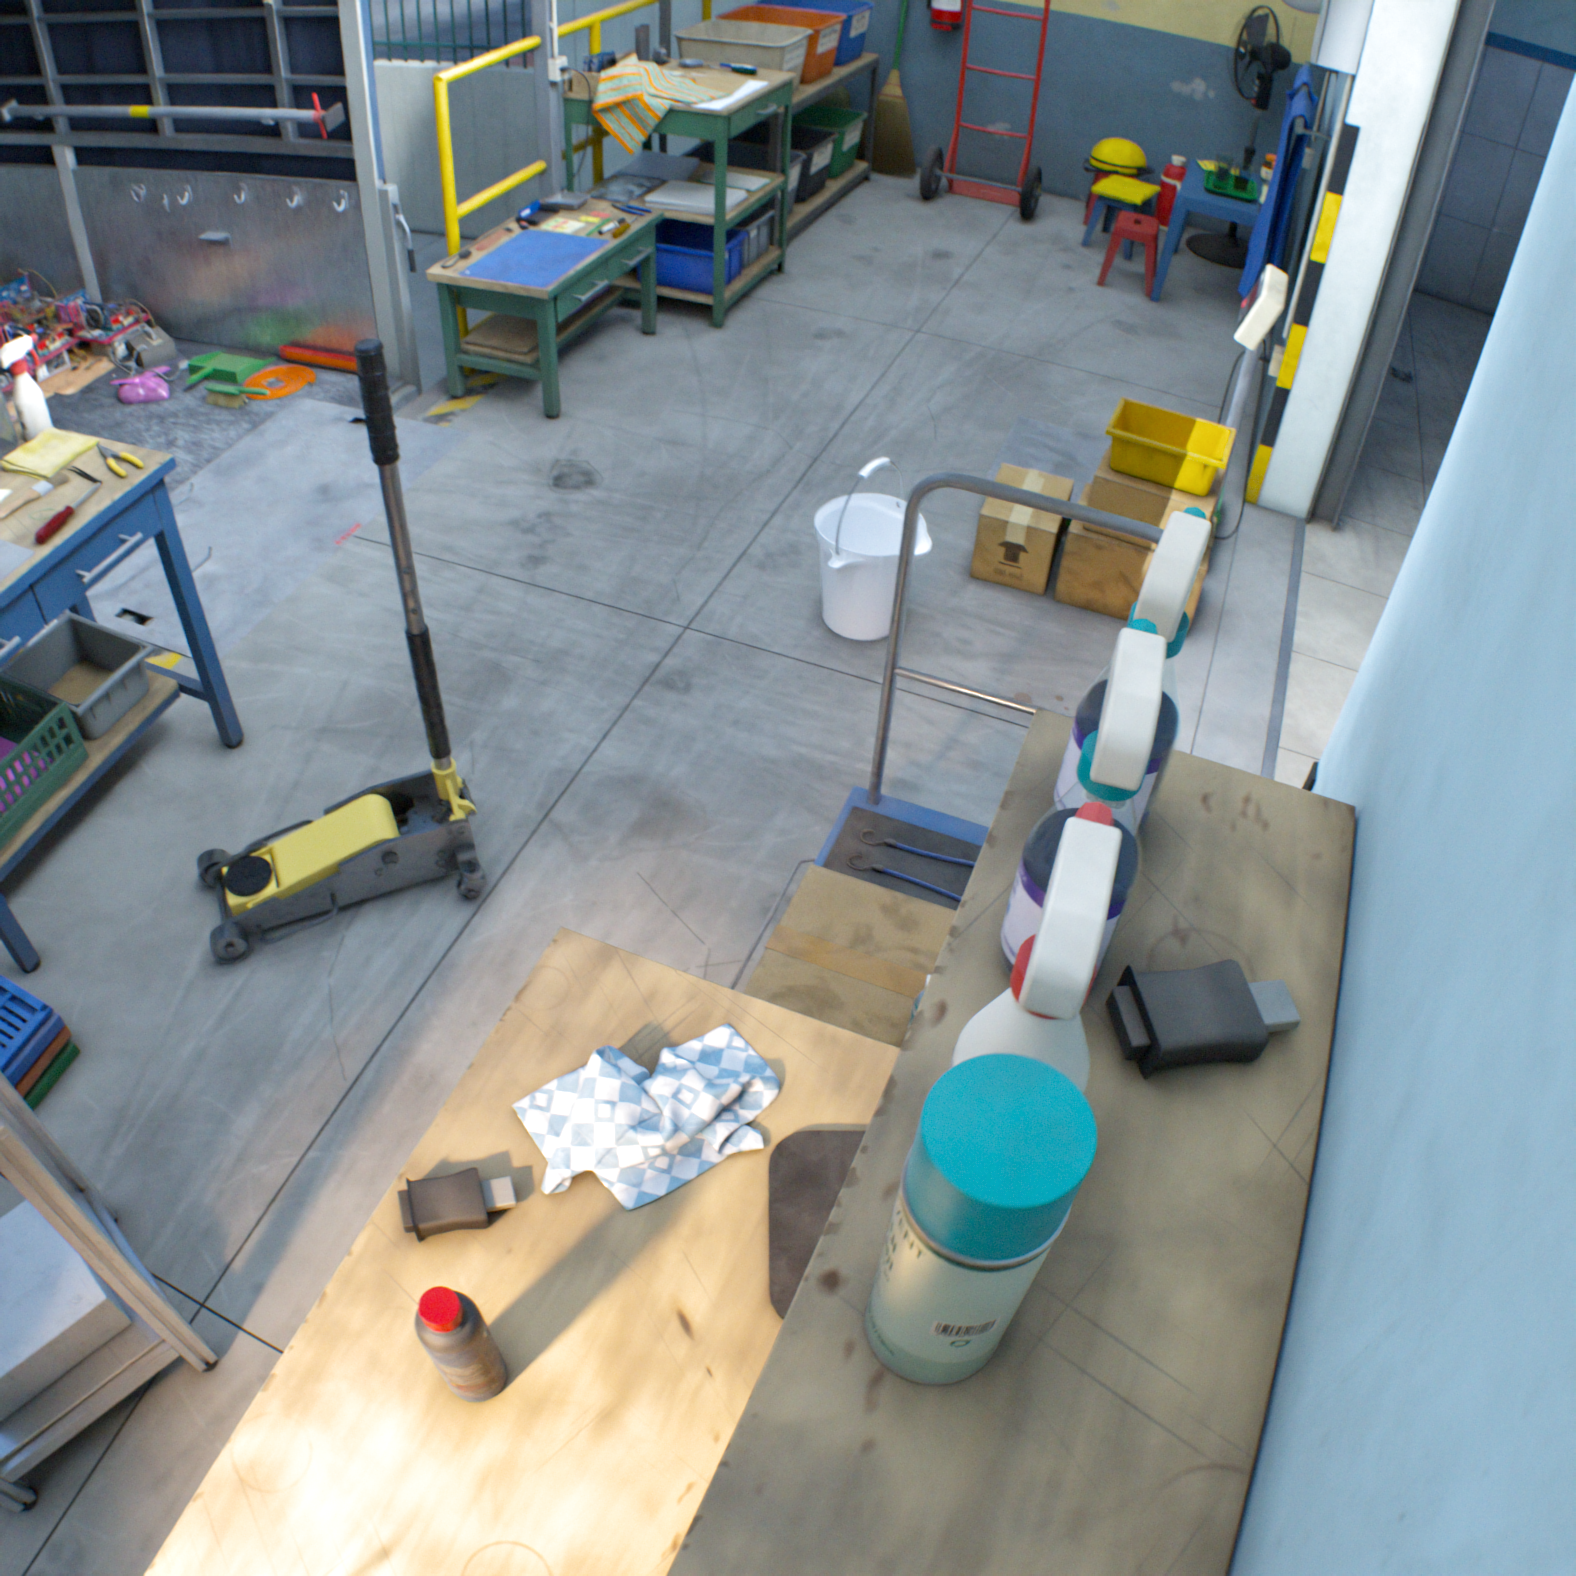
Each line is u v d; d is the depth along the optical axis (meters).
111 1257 1.430
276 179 3.572
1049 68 5.109
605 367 4.014
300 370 3.994
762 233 4.434
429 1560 0.912
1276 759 2.822
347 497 3.422
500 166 6.695
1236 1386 0.542
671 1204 1.171
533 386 3.911
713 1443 1.007
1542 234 0.643
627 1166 1.185
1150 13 4.758
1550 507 0.539
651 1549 0.936
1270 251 3.638
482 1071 1.264
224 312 4.031
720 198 3.900
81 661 2.625
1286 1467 0.476
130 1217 1.904
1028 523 3.094
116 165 3.793
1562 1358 0.287
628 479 3.524
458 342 3.718
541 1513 0.951
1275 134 4.910
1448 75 2.586
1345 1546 0.375
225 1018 2.206
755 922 2.432
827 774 2.723
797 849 2.569
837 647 3.027
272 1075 2.129
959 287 4.616
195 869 2.453
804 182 4.887
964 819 2.647
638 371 3.999
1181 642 0.681
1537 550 0.548
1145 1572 0.479
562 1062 1.277
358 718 2.789
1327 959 0.728
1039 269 4.809
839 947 1.879
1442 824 0.603
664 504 3.438
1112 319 4.501
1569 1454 0.261
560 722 2.804
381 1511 0.938
